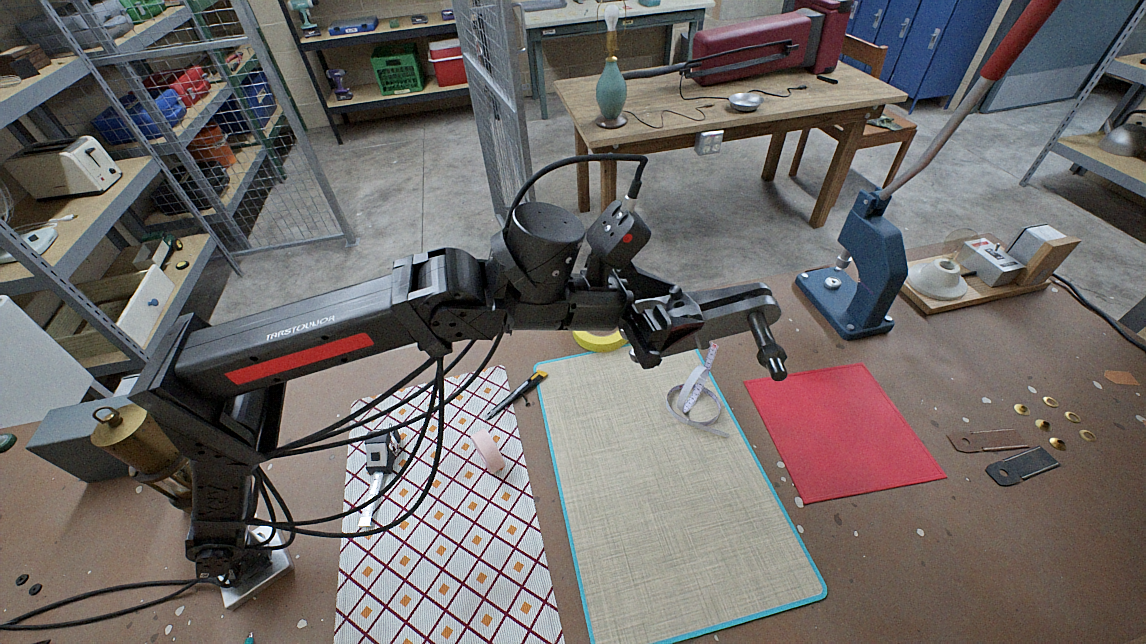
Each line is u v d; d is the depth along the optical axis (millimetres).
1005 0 3080
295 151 3764
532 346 931
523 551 657
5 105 1447
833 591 601
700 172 3142
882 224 813
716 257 2499
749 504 684
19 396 1202
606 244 396
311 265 2659
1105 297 2134
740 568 624
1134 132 2387
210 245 2384
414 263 394
